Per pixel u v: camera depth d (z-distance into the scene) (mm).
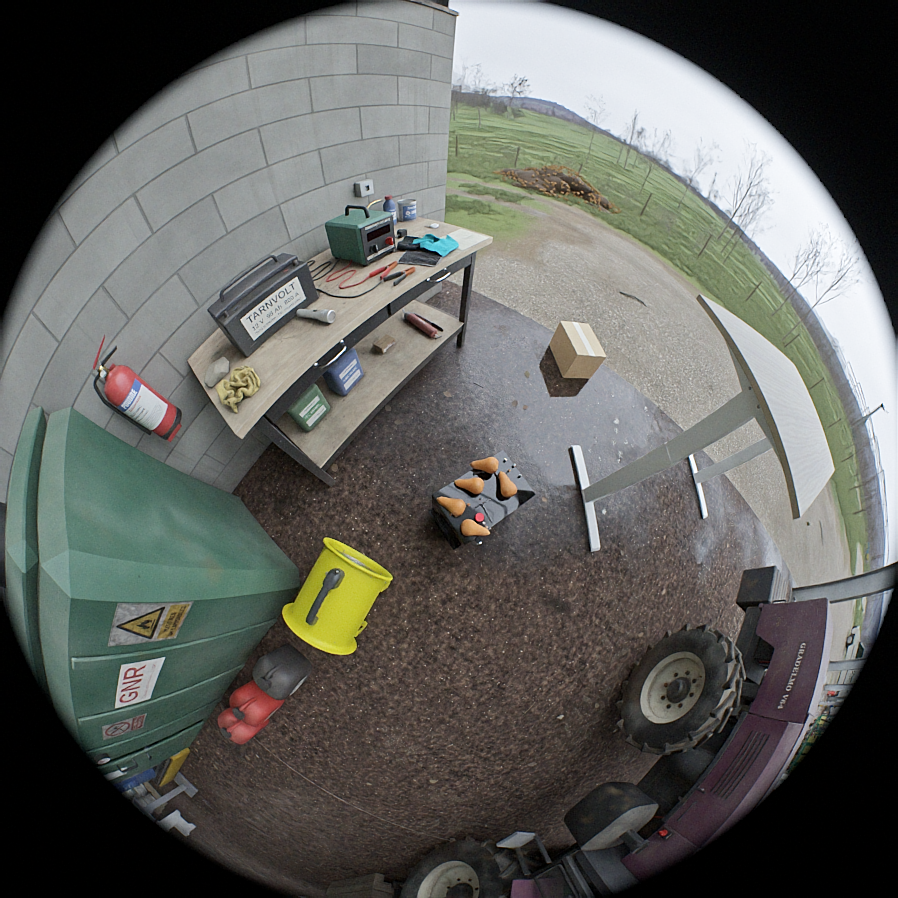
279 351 708
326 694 991
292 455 976
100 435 356
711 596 1198
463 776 801
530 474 1507
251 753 679
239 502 1243
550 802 637
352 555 1214
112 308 278
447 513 1070
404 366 1446
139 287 343
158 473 639
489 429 1599
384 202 940
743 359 368
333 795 637
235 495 1367
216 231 479
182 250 412
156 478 606
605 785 445
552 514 1426
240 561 777
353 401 1351
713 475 1328
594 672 1076
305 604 868
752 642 535
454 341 1853
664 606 1206
